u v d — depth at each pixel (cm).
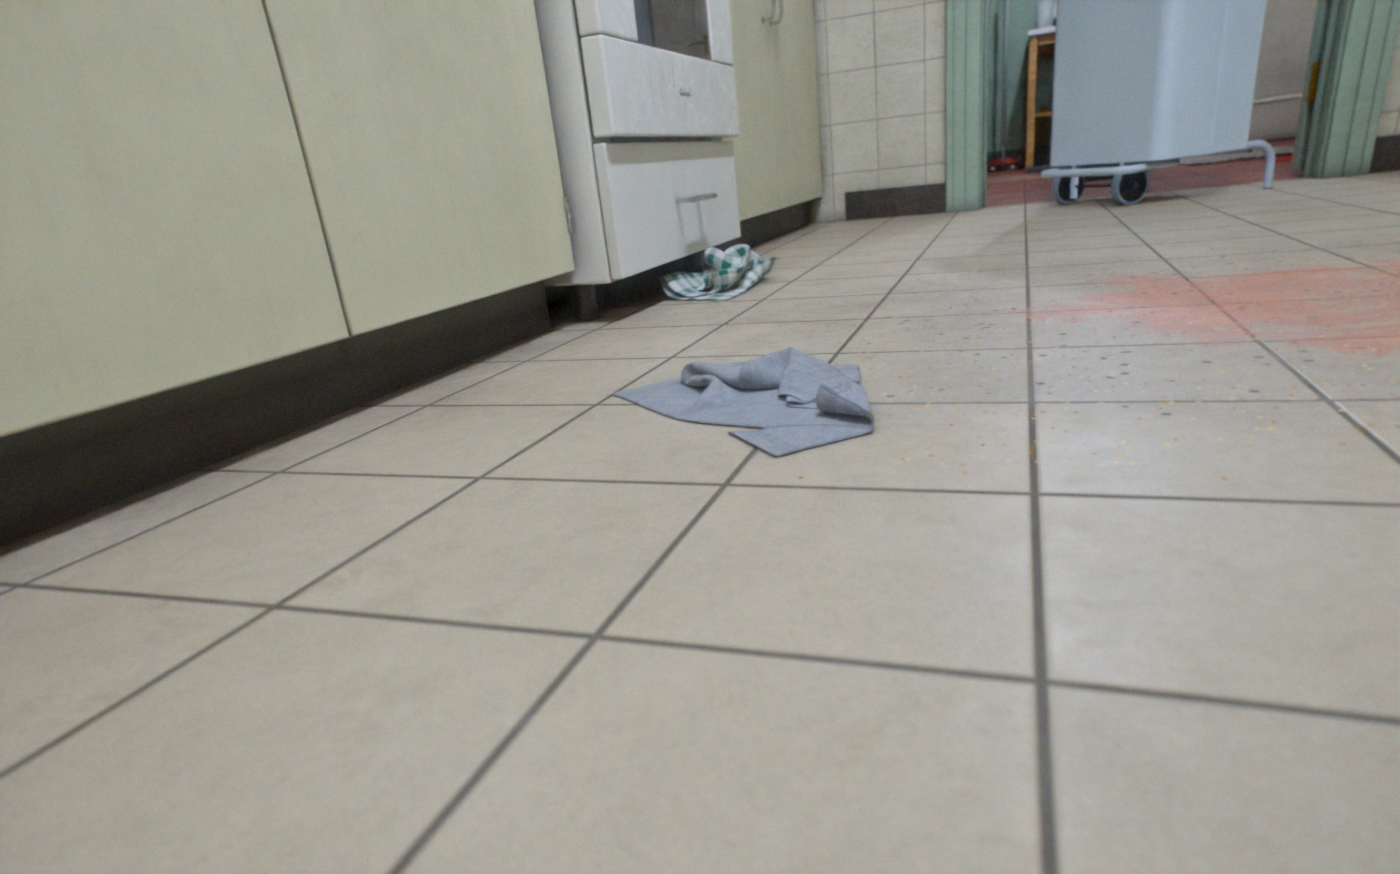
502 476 64.6
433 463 69.6
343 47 82.2
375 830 29.6
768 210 220.4
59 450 64.3
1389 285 97.1
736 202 174.0
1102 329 91.4
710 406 75.0
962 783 28.8
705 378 79.9
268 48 74.3
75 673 42.5
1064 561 42.9
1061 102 245.1
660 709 34.5
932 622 38.7
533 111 113.7
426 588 47.4
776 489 56.3
